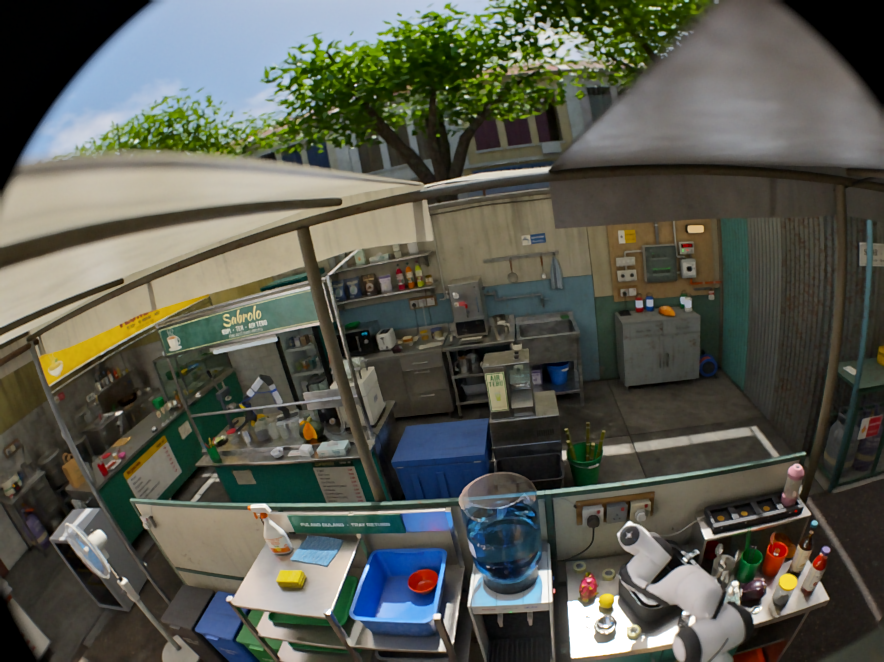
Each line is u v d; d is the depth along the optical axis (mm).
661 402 4629
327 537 1885
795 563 1403
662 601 1027
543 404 3361
